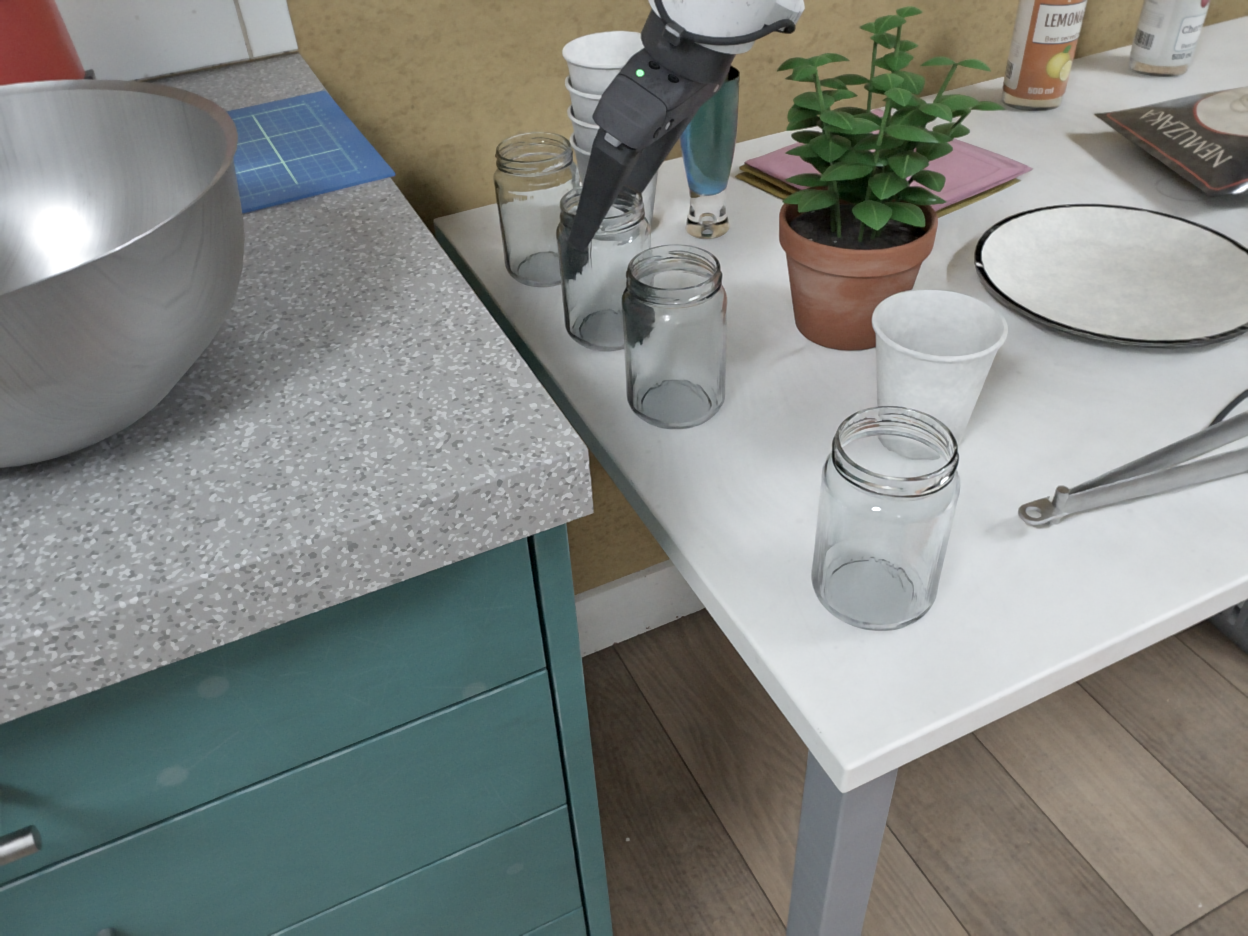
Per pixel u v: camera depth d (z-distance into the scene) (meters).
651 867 1.265
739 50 0.637
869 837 0.656
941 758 1.362
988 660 0.564
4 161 0.536
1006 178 0.980
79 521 0.431
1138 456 0.686
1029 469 0.682
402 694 0.553
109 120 0.529
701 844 1.285
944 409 0.659
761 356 0.797
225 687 0.495
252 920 0.612
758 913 1.215
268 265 0.594
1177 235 0.882
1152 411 0.722
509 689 0.590
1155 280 0.845
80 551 0.417
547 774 0.657
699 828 1.302
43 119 0.530
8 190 0.542
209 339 0.463
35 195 0.547
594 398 0.766
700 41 0.620
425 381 0.497
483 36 0.944
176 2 0.820
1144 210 0.907
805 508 0.664
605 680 1.487
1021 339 0.797
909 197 0.722
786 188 0.997
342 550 0.425
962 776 1.340
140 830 0.529
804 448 0.710
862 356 0.790
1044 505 0.629
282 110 0.774
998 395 0.745
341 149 0.712
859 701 0.547
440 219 1.003
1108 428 0.710
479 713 0.591
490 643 0.560
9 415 0.394
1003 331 0.643
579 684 0.616
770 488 0.680
